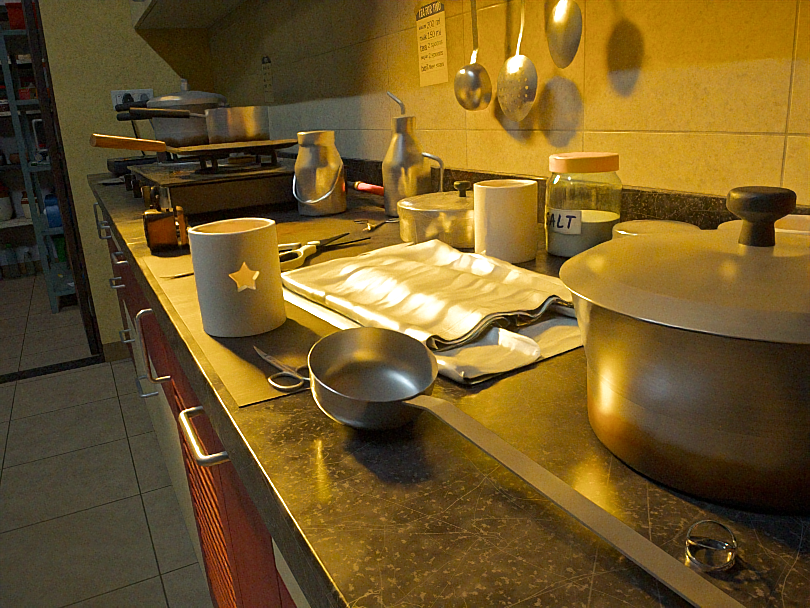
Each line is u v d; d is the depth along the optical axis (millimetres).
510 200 712
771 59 628
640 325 270
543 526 275
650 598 230
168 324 613
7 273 4744
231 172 1201
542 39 921
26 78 4453
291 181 1233
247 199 1200
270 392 424
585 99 869
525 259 737
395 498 301
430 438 355
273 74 2044
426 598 237
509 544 265
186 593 1423
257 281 527
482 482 310
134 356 2352
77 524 1691
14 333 3363
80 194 2662
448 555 260
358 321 535
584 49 852
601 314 292
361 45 1446
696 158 731
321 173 1128
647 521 273
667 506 282
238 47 2354
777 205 291
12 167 4286
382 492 307
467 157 1152
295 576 301
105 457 2039
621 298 279
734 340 243
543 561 253
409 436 359
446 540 269
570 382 416
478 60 1068
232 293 521
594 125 864
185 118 1579
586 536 266
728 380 253
